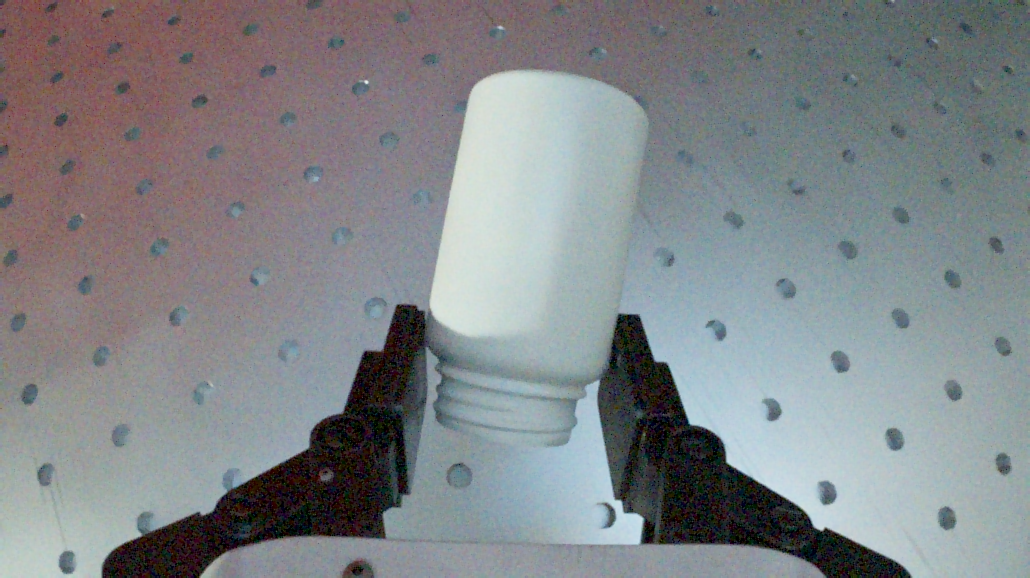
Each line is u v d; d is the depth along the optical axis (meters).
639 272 0.320
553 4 0.406
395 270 0.318
